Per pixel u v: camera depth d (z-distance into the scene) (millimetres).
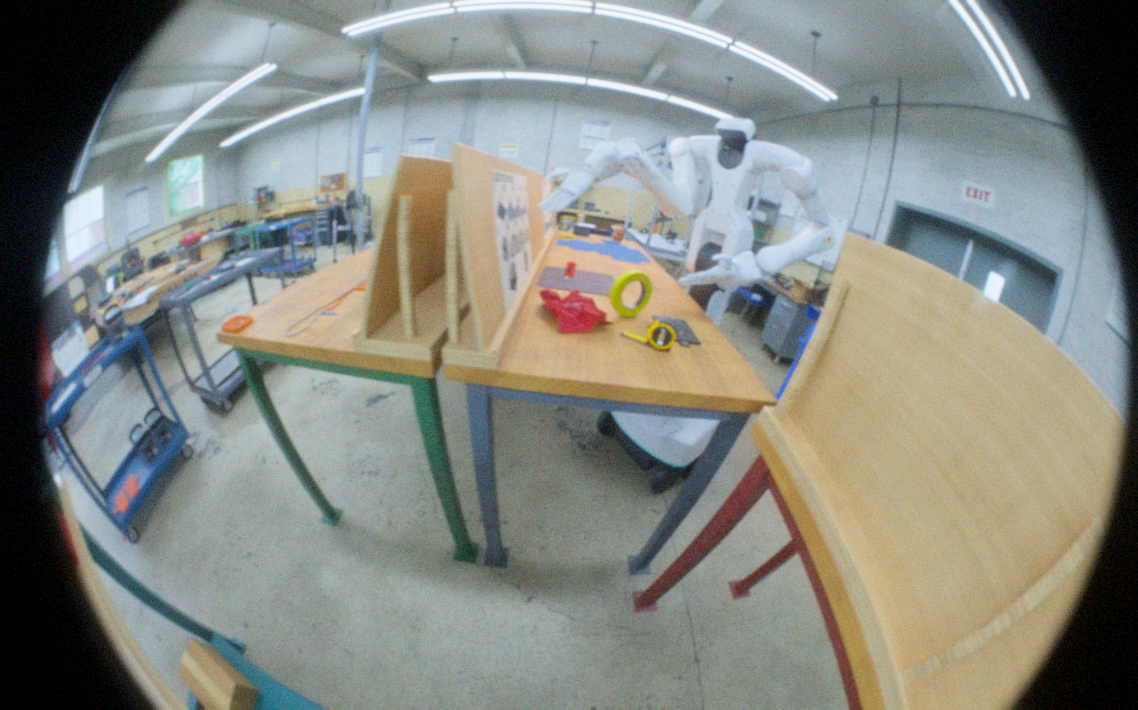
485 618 817
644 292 806
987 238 827
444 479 728
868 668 136
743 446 1789
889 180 1729
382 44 2292
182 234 2598
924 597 136
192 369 1250
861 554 242
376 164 4586
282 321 534
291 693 254
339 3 958
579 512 1275
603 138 4699
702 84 3634
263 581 581
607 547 1145
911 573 170
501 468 1408
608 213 5002
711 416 634
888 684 97
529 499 1291
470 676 625
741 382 619
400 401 1648
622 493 1396
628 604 940
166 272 1236
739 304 4059
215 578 442
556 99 4240
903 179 1549
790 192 3412
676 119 4450
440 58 3296
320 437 1270
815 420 412
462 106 4190
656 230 5456
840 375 361
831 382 380
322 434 1290
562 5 1407
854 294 326
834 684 531
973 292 136
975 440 133
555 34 2708
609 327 740
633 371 585
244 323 473
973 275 1111
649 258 1646
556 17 2231
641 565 1044
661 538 918
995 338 113
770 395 593
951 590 105
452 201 385
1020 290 626
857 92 1701
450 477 753
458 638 730
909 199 1546
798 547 371
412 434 1464
